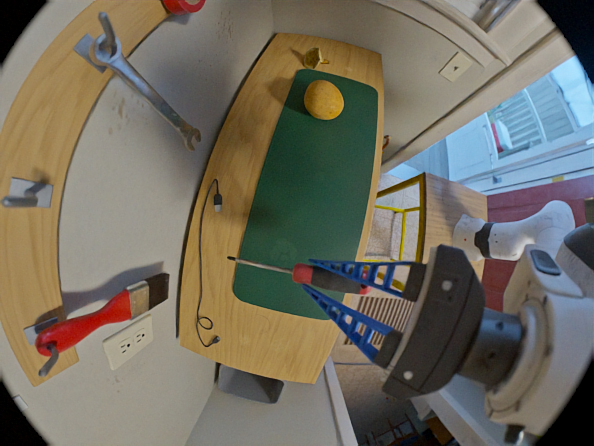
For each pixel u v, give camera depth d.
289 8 0.229
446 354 0.053
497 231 0.241
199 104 0.224
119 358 0.116
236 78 0.291
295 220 0.285
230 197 0.291
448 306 0.065
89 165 0.084
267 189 0.287
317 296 0.178
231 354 0.278
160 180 0.203
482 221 0.316
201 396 0.434
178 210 0.267
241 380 0.693
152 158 0.174
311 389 0.759
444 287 0.071
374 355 0.100
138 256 0.183
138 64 0.084
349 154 0.289
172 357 0.270
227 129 0.297
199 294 0.284
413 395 0.054
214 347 0.279
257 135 0.296
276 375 0.275
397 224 1.184
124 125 0.110
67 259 0.069
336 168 0.288
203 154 0.297
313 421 0.501
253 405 0.562
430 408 0.550
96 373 0.067
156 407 0.161
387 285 0.116
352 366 1.134
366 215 0.288
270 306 0.279
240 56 0.257
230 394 0.574
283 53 0.306
